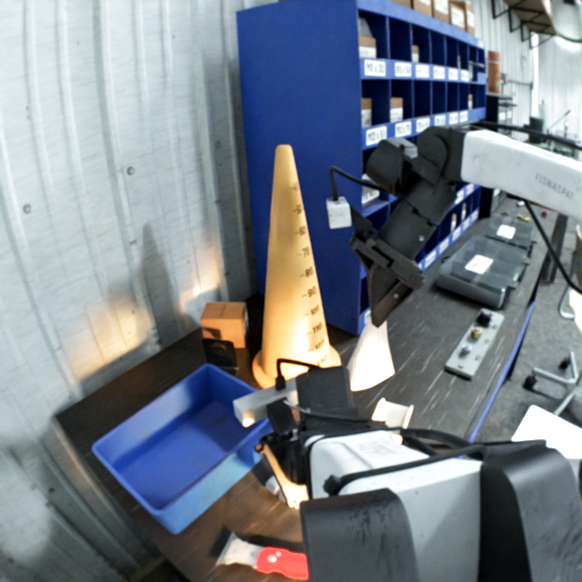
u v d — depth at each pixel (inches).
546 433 21.84
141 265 31.67
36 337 26.19
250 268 42.98
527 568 3.09
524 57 130.35
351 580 3.26
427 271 44.34
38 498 27.63
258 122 32.47
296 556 17.48
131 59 25.45
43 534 28.67
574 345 83.71
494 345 32.29
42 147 22.56
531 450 4.47
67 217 25.99
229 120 34.79
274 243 26.07
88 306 29.42
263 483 22.72
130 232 29.94
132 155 28.69
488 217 58.33
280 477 17.17
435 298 39.48
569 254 126.96
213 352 31.78
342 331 35.87
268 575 17.13
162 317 35.74
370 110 29.38
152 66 27.07
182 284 36.54
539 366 79.60
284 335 28.16
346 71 25.16
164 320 36.01
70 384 28.80
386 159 19.80
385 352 22.40
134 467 23.38
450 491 4.64
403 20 27.03
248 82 31.22
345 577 3.29
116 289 31.15
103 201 28.00
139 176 29.80
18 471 25.52
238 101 34.86
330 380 14.96
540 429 22.27
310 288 27.36
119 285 31.28
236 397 26.96
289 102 29.51
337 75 25.76
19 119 20.53
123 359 33.35
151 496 21.46
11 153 20.94
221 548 18.64
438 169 16.60
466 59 40.48
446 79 36.02
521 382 76.29
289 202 24.76
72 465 31.00
